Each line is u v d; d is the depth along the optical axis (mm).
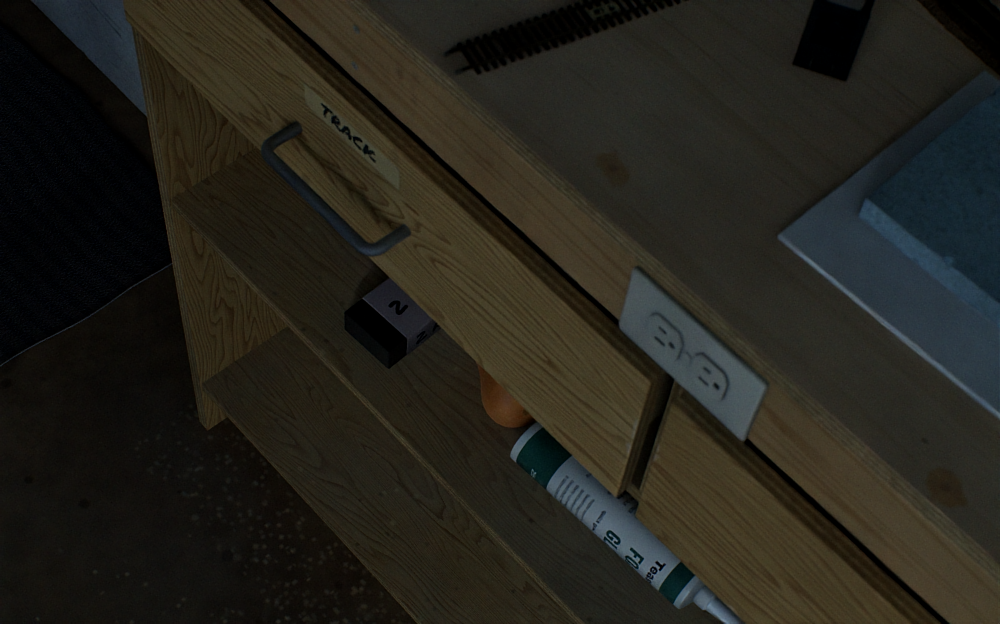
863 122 1052
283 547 1994
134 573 1962
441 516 1900
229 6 1217
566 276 1128
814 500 1040
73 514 2000
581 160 1018
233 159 1693
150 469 2042
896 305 966
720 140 1035
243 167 1691
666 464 1083
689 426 1029
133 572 1963
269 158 1219
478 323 1190
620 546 1439
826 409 927
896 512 929
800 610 1052
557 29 1076
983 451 918
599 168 1015
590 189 1005
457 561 1869
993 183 999
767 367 948
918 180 997
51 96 2361
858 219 1001
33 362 2118
